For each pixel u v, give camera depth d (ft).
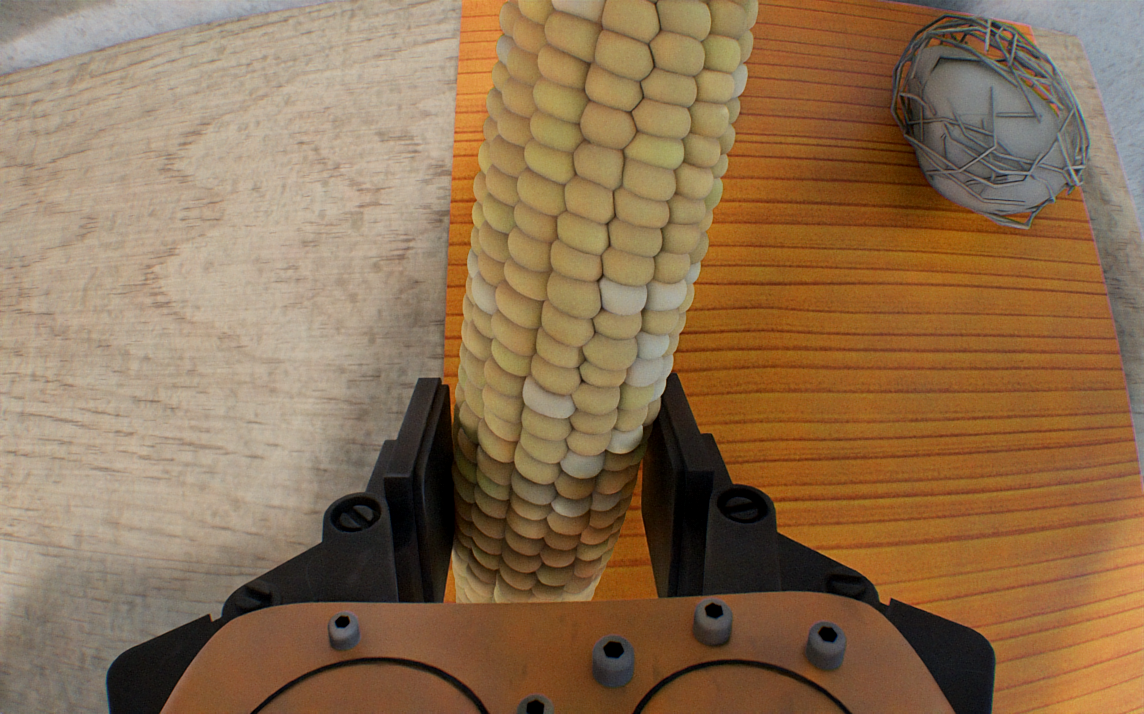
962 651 0.285
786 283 0.763
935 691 0.210
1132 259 0.778
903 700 0.206
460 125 0.825
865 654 0.228
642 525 0.690
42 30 0.860
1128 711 0.605
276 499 0.701
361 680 0.219
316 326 0.757
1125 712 0.605
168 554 0.682
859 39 0.867
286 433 0.722
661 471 0.429
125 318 0.763
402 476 0.371
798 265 0.769
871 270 0.767
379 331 0.754
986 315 0.751
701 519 0.382
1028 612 0.649
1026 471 0.695
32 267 0.788
